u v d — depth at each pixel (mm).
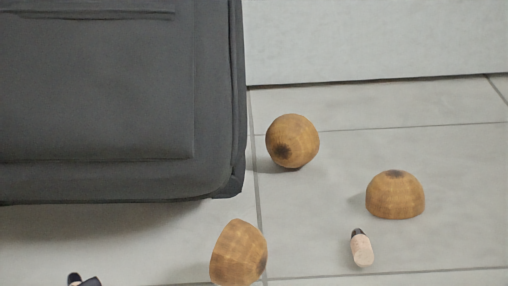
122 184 770
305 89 1173
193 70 777
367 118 1079
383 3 1135
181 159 765
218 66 794
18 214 896
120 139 747
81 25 759
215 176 783
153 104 748
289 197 906
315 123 1072
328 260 797
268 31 1143
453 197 893
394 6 1137
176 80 759
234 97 820
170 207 896
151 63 754
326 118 1084
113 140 747
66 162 765
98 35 756
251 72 1163
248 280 740
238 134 816
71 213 894
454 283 757
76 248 832
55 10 758
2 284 784
